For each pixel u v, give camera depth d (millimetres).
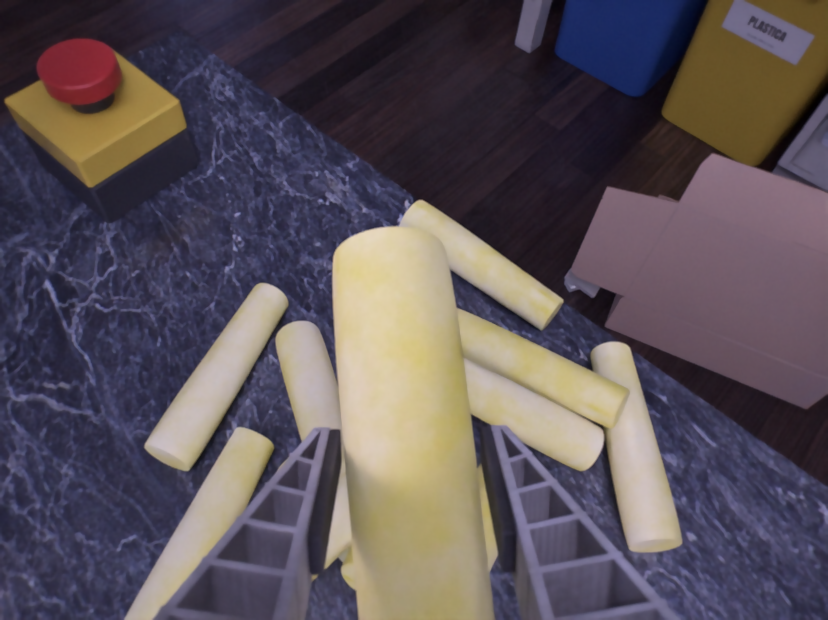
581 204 1376
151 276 396
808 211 862
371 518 115
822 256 903
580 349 386
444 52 1598
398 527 112
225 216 422
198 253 406
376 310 128
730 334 1099
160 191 429
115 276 395
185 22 1603
